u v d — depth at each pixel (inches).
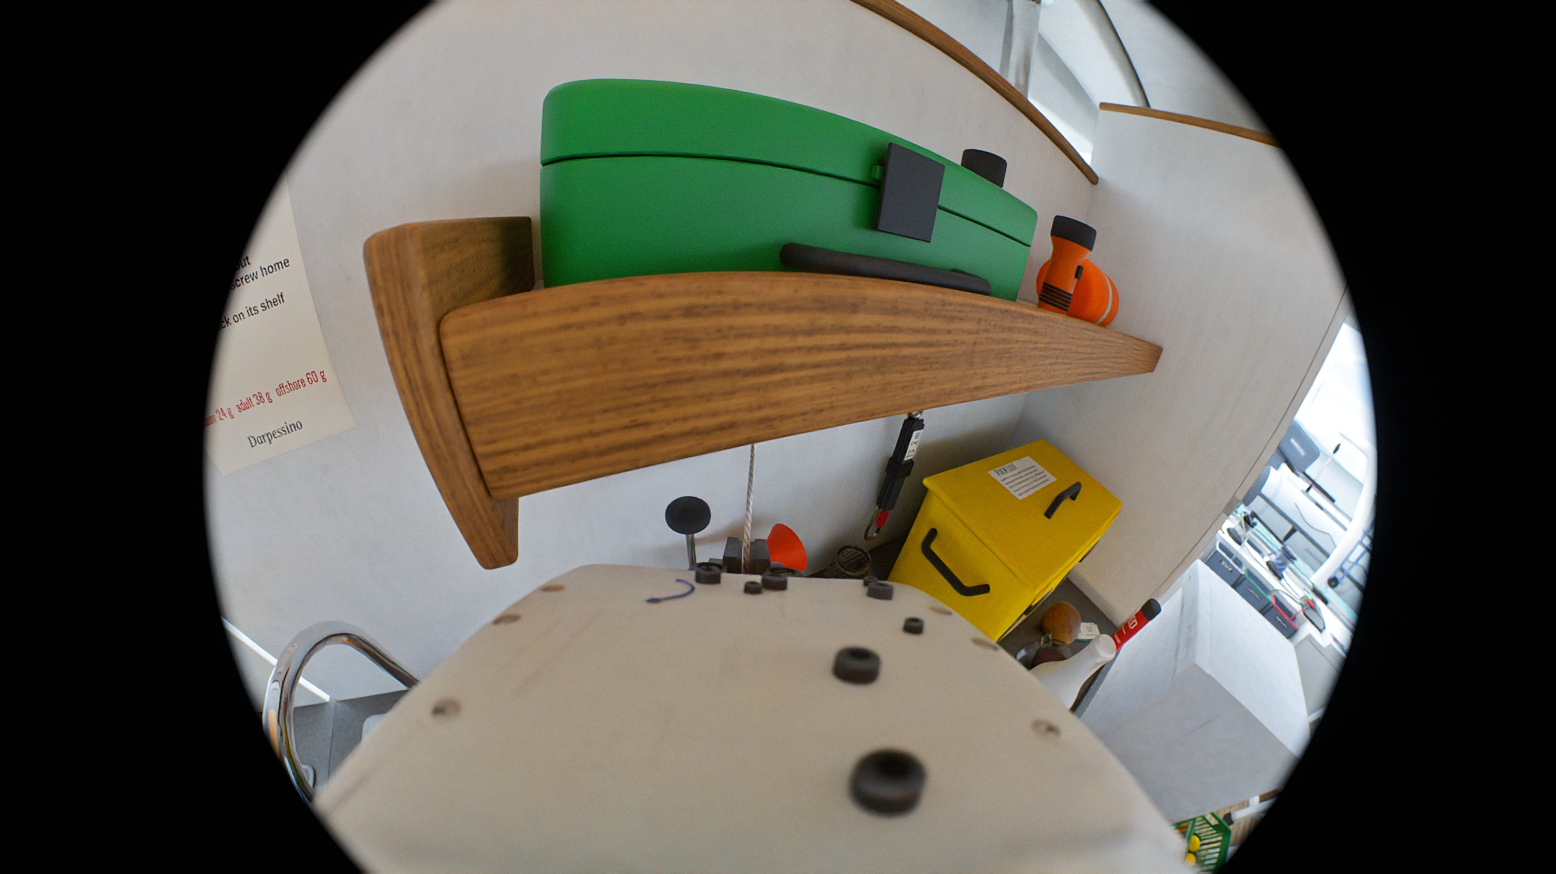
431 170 5.23
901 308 4.57
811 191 5.46
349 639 6.82
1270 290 9.67
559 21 4.36
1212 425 15.85
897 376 5.30
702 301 3.33
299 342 4.84
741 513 19.91
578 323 2.84
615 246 4.61
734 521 20.00
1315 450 44.91
